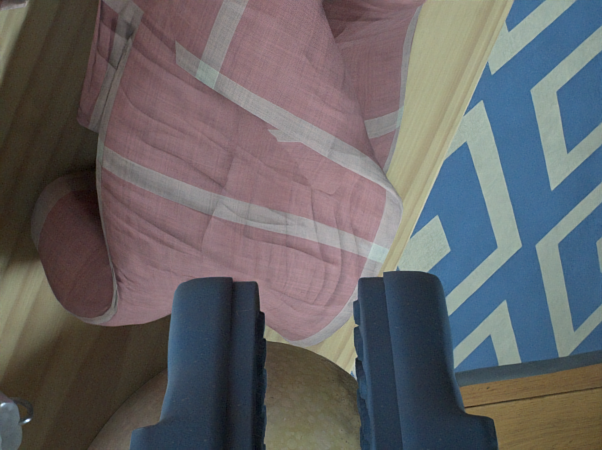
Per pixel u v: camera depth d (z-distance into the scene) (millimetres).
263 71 288
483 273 2104
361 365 205
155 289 305
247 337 199
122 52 294
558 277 2270
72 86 313
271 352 354
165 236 299
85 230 313
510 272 2157
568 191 2165
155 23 289
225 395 187
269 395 341
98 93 298
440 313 204
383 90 314
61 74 309
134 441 180
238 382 191
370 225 320
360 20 307
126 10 291
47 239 316
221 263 308
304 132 293
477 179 1976
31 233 321
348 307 333
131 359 368
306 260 321
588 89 2069
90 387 362
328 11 305
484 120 1921
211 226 305
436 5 387
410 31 319
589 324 2424
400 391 187
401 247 430
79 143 322
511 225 2096
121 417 350
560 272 2267
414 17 319
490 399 2315
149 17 290
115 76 293
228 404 187
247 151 306
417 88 399
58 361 350
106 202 298
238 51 286
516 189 2059
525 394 2393
